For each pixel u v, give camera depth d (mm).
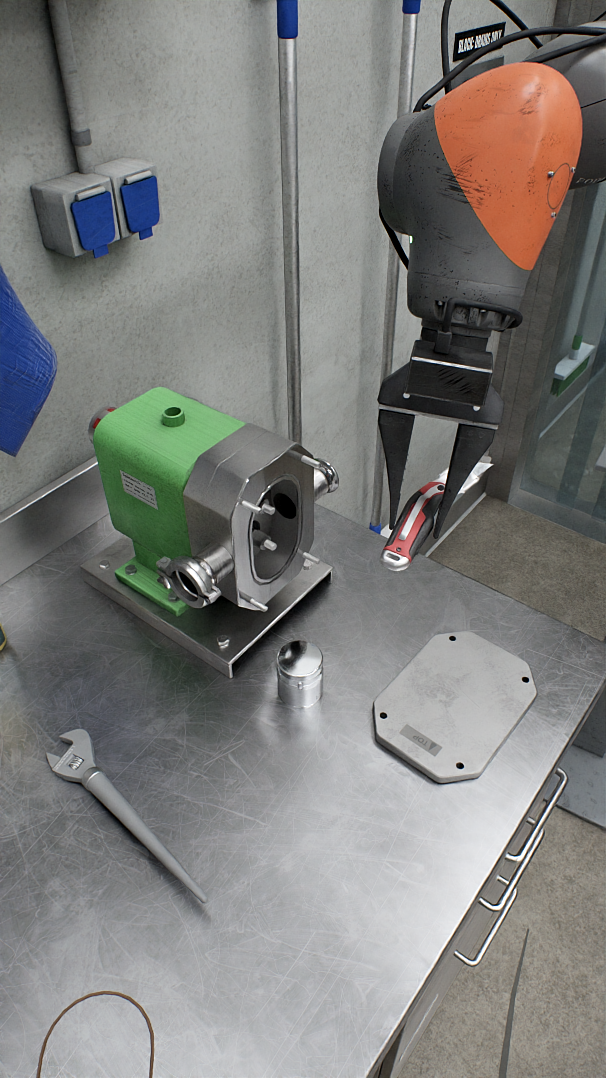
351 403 1729
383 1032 653
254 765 855
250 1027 657
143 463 883
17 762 861
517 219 580
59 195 858
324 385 1603
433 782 836
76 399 1078
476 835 789
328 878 757
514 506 2611
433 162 581
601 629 2181
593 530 2509
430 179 586
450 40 1449
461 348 619
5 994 677
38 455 1064
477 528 2525
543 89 544
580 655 970
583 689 929
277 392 1474
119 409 937
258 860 772
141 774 848
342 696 926
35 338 864
